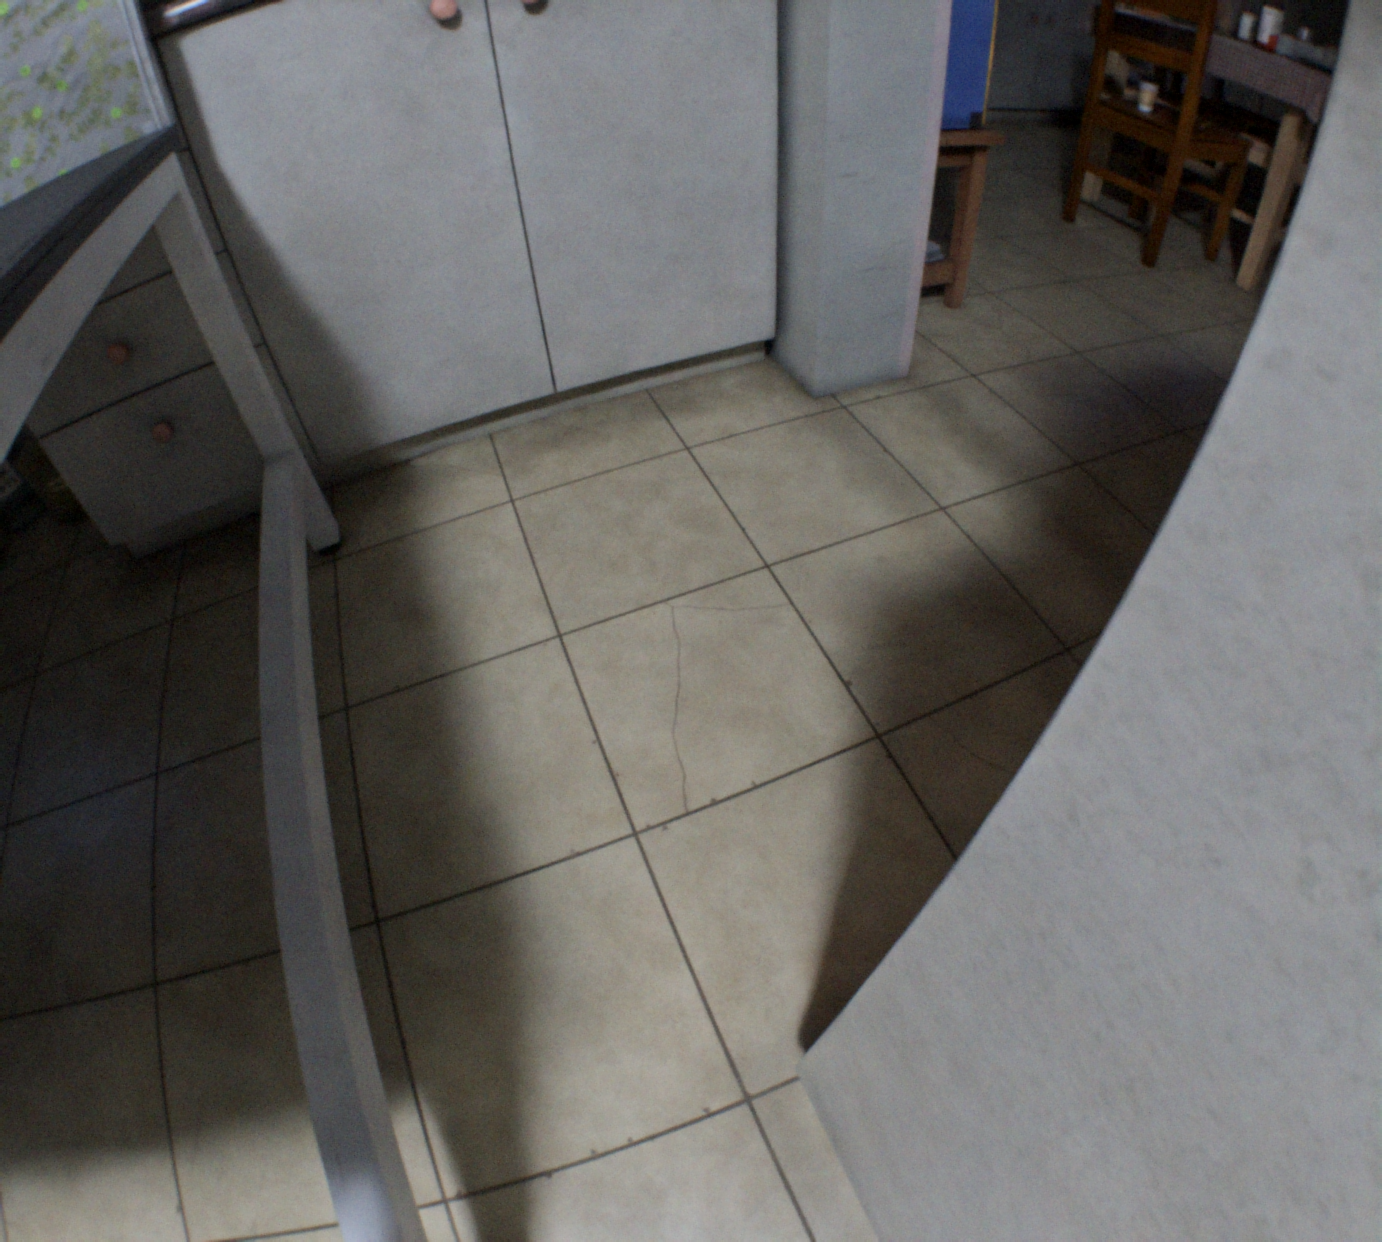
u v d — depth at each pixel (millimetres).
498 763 912
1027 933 144
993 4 1104
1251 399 63
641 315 1272
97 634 1102
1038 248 1939
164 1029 671
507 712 963
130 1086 618
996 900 154
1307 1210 68
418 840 843
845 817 840
